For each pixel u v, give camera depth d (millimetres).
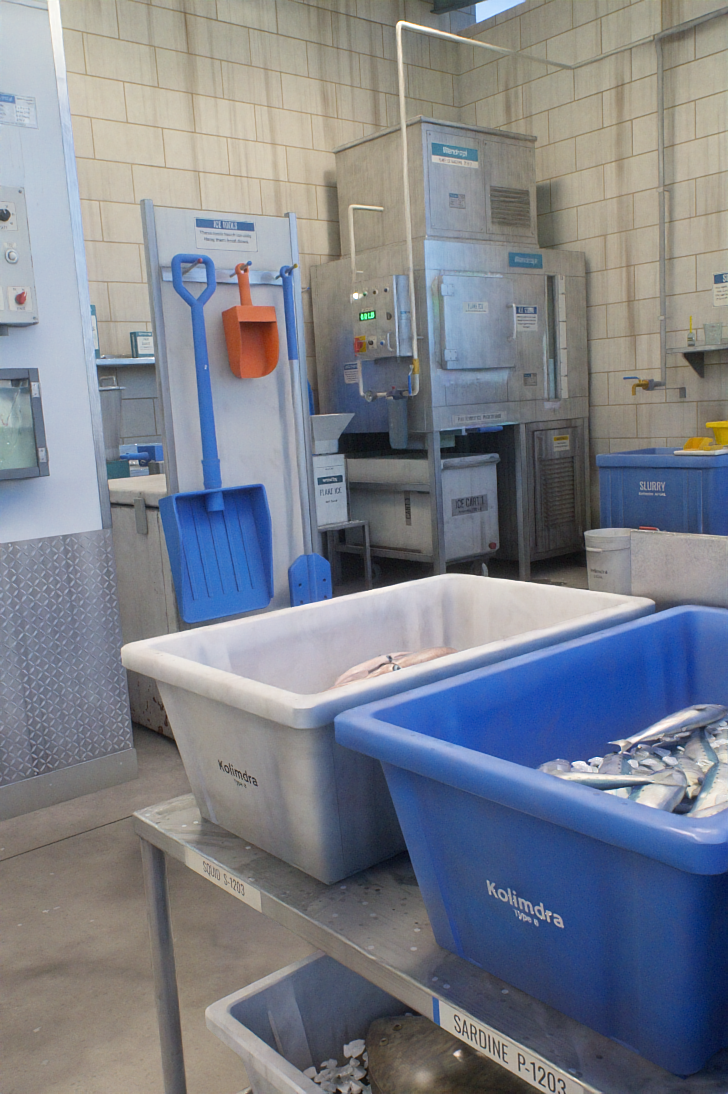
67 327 2883
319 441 5501
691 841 657
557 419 6011
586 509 6269
